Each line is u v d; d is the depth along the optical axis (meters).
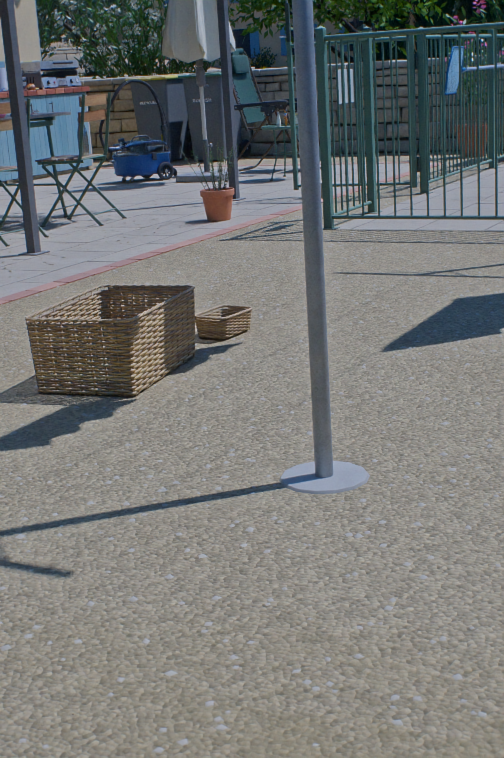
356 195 8.534
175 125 12.775
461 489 2.619
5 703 1.834
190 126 12.510
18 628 2.084
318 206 2.560
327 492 2.645
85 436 3.179
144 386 3.591
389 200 8.105
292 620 2.050
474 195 8.072
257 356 3.945
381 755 1.635
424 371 3.625
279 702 1.788
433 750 1.639
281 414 3.269
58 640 2.030
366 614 2.055
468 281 5.025
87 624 2.083
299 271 5.526
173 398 3.498
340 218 6.822
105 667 1.927
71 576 2.288
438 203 7.750
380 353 3.882
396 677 1.839
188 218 7.787
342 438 3.027
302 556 2.315
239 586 2.198
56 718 1.782
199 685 1.852
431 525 2.428
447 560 2.255
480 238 6.180
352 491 2.649
